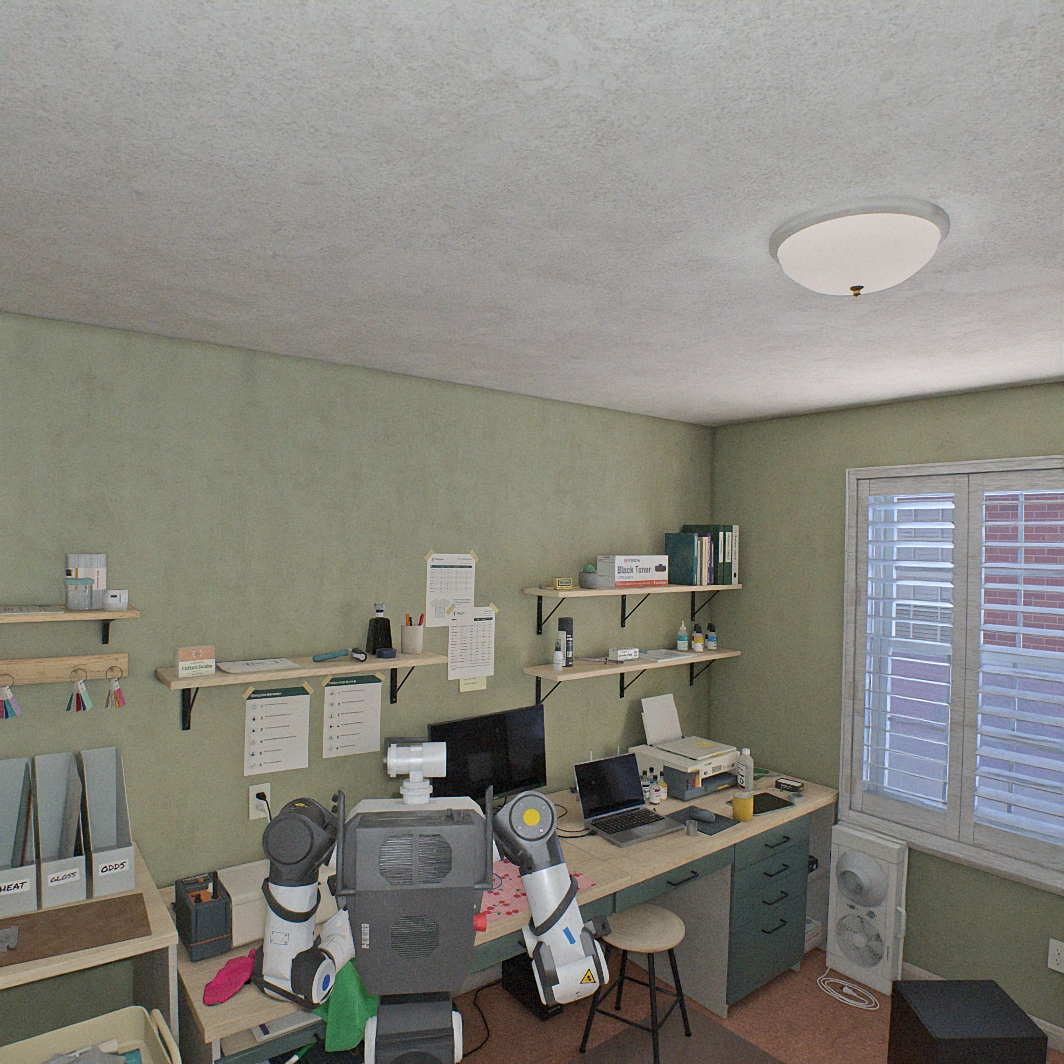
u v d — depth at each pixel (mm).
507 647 2954
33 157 1101
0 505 1904
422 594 2713
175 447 2182
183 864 2190
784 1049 2481
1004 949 2585
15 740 1922
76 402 2016
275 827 1235
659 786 2994
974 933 2674
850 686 3060
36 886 1787
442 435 2764
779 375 2561
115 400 2079
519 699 2992
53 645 1982
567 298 1789
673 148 1080
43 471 1967
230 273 1633
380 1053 1136
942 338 2034
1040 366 2303
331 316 1961
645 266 1566
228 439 2280
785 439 3414
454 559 2798
